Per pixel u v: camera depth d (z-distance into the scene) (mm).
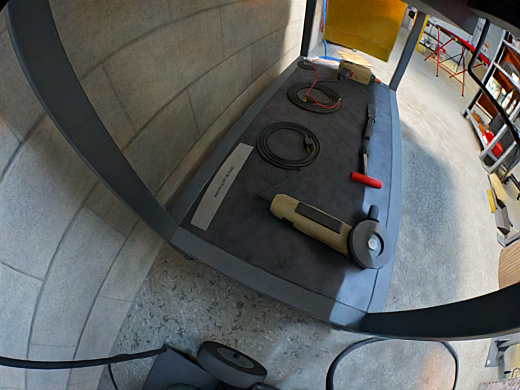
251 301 632
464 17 125
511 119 527
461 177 910
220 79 615
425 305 594
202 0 330
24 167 160
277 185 535
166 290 636
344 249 443
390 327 291
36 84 81
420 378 450
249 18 546
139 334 555
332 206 540
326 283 450
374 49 853
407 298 616
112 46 225
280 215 483
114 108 313
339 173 591
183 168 658
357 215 529
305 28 831
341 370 517
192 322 593
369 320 381
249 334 583
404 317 265
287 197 484
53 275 266
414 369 476
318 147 636
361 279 451
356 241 414
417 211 786
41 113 159
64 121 142
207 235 500
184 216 524
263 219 521
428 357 488
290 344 568
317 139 643
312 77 860
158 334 564
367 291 437
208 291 643
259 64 811
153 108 418
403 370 484
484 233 726
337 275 458
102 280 436
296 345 566
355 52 1650
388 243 411
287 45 989
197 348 554
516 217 780
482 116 1581
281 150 625
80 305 358
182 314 603
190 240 493
